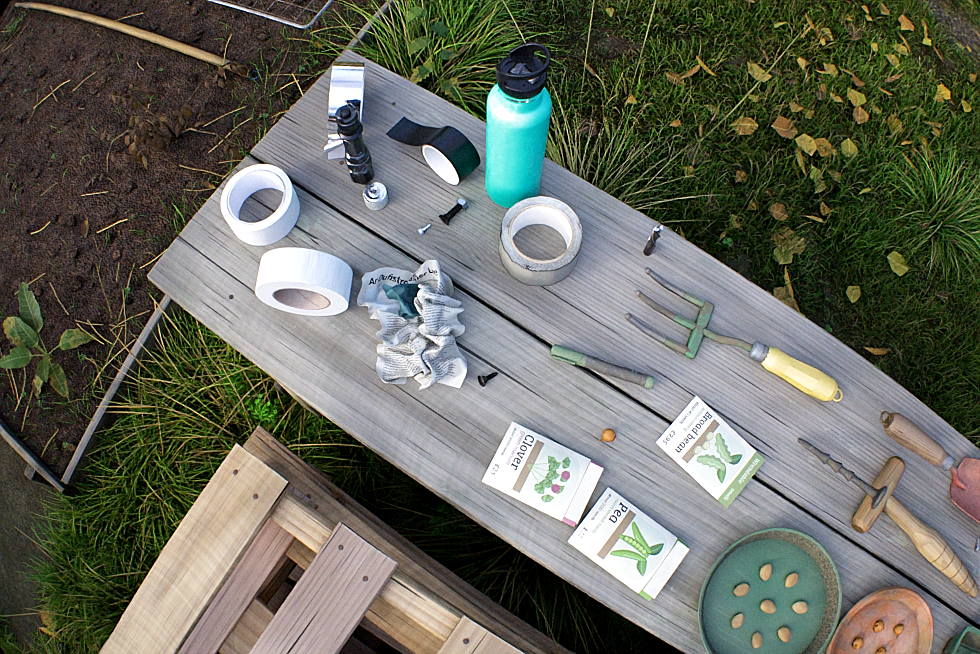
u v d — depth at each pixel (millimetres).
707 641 761
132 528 1461
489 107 775
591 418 863
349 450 1528
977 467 823
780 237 1700
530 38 1890
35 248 1583
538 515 825
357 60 1029
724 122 1823
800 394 874
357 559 772
